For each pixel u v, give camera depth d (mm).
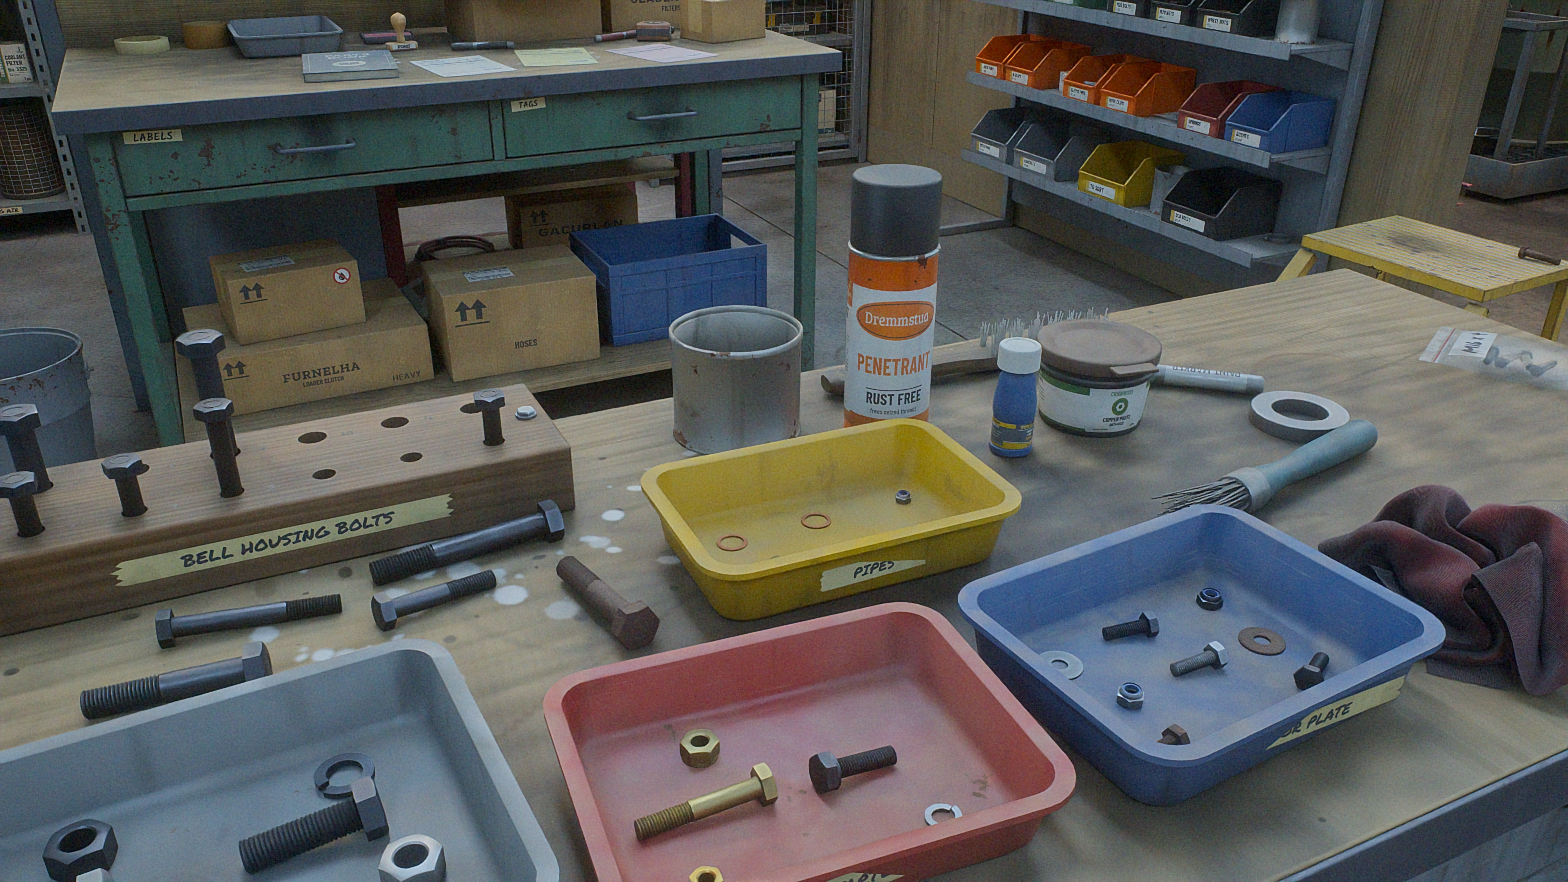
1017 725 565
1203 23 3136
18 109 4127
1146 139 3712
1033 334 1030
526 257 2803
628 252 3067
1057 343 932
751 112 2607
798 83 2628
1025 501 835
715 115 2574
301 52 2530
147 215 2848
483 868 531
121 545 698
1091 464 885
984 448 907
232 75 2323
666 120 2530
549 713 570
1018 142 3944
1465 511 720
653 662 606
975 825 506
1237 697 639
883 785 579
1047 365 923
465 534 761
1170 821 564
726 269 2883
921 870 520
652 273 2803
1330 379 1026
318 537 748
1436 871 685
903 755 598
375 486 752
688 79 2475
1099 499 838
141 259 2780
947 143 4739
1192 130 3239
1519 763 600
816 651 635
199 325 2602
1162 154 3650
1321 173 3120
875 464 843
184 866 532
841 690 642
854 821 558
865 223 835
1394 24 2928
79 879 494
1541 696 647
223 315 2616
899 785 579
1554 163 4711
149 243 2774
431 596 709
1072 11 3557
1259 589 718
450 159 2368
